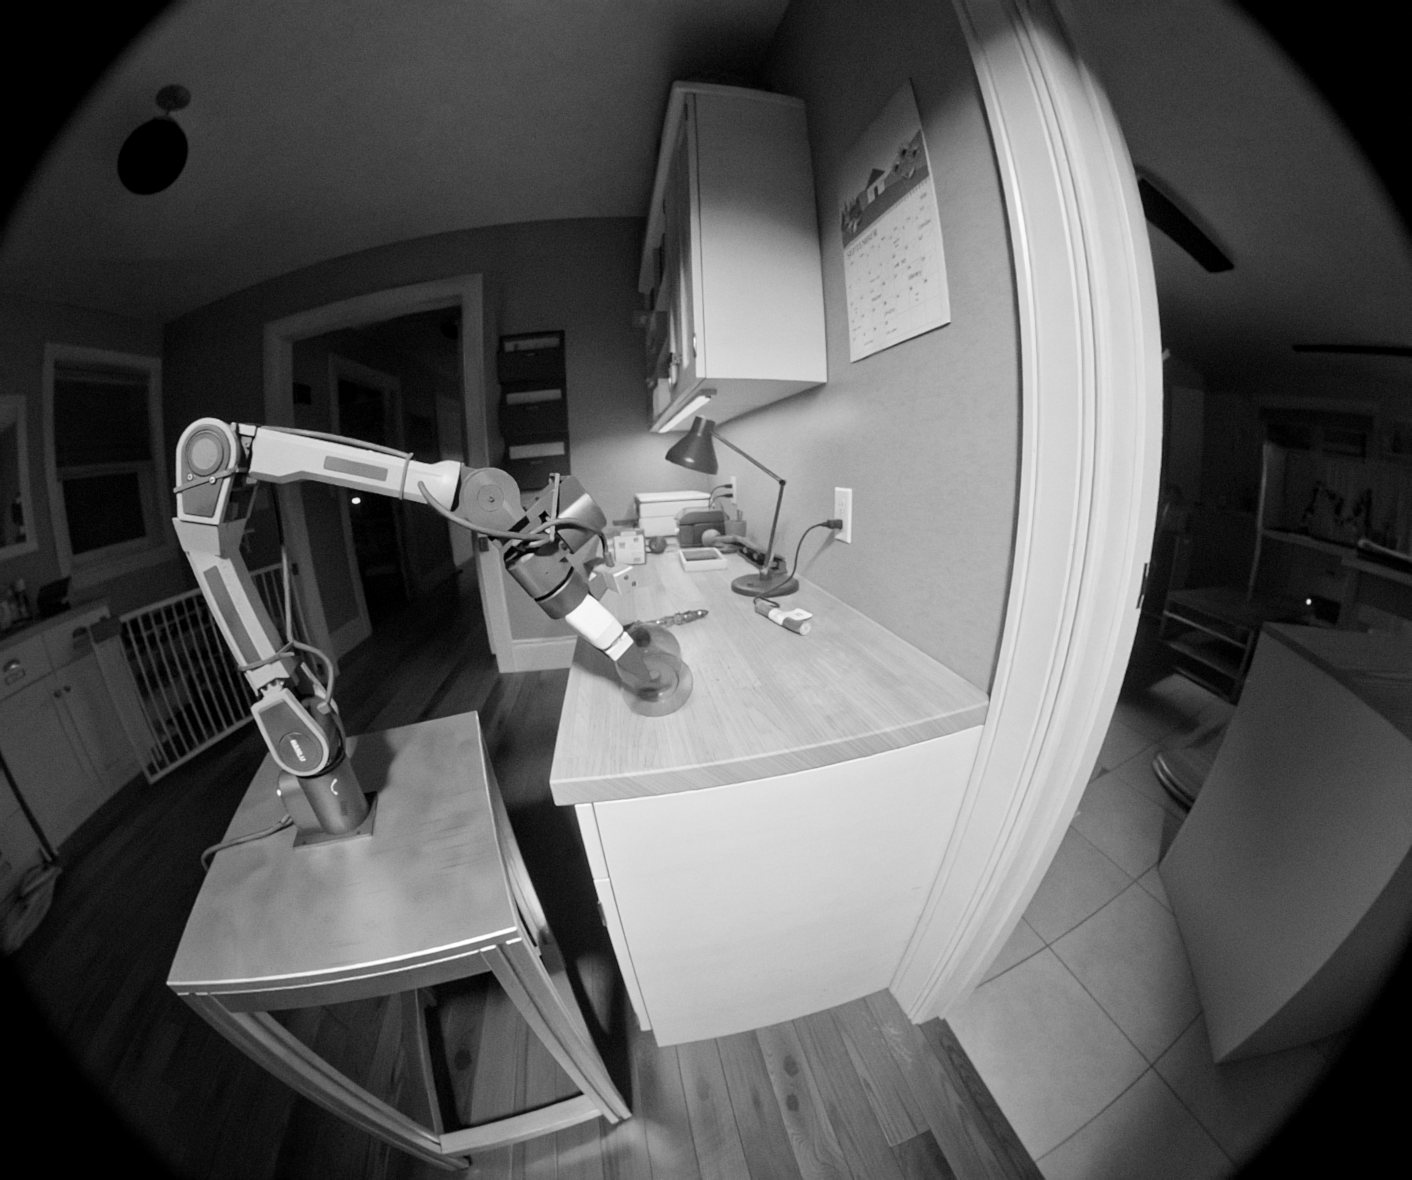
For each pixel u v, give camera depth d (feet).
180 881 2.294
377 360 10.054
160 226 2.271
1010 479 1.576
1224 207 2.567
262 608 1.047
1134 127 2.221
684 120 2.386
